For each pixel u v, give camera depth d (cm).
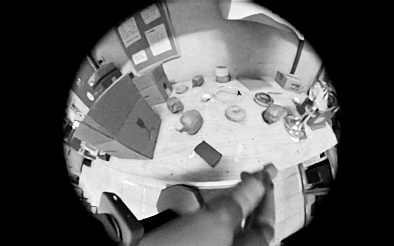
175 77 58.0
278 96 36.5
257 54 38.8
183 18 21.7
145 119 27.6
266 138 25.9
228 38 33.1
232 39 33.3
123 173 117.6
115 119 15.0
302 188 57.1
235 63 48.1
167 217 48.3
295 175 71.2
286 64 37.4
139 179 109.0
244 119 31.8
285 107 31.5
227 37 32.5
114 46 22.8
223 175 22.8
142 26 19.7
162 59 43.5
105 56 25.1
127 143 18.7
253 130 28.6
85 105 53.6
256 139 26.6
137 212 78.0
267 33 23.3
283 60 35.7
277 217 51.1
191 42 36.2
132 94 20.7
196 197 69.5
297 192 57.8
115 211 13.9
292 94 36.2
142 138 25.3
